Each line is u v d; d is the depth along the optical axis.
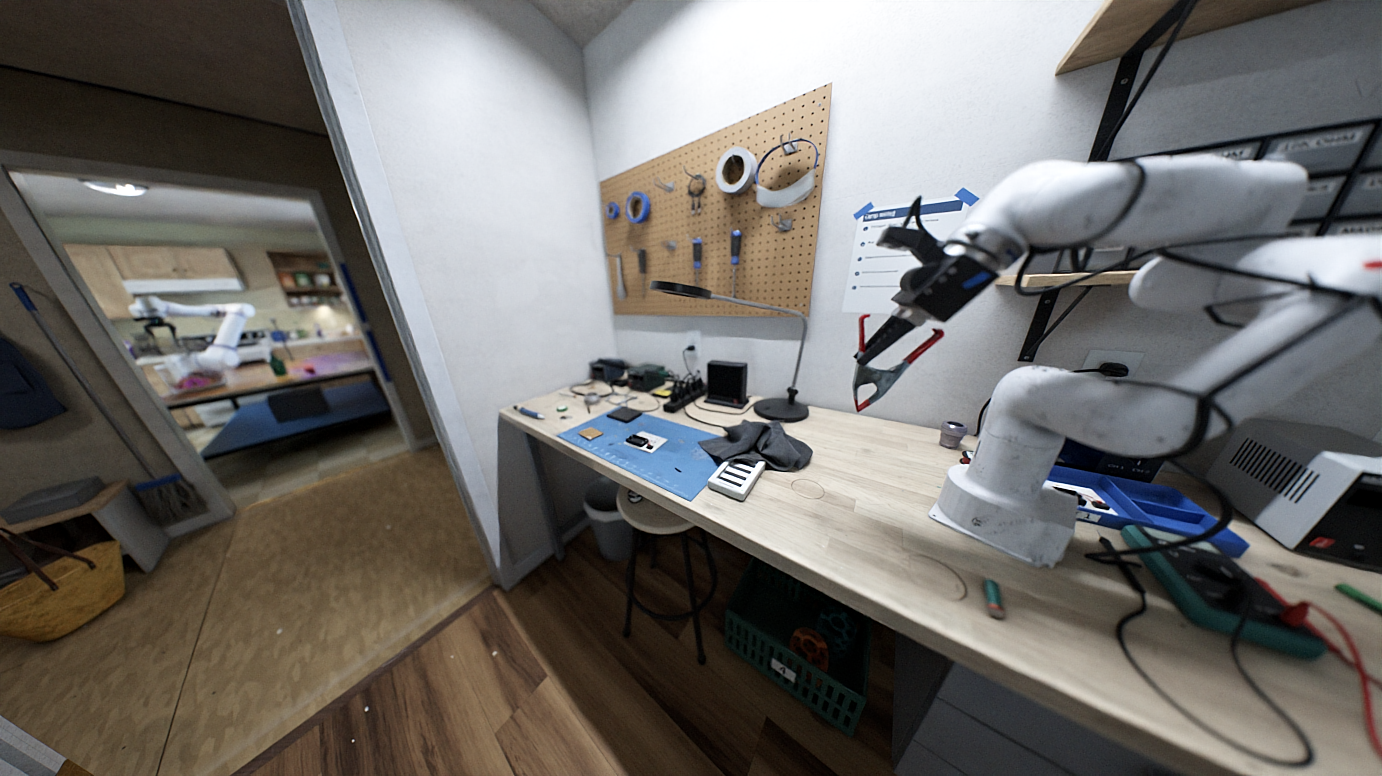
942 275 0.338
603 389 1.255
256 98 1.428
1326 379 0.431
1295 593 0.324
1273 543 0.387
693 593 0.904
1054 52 0.503
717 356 1.154
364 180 0.719
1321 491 0.352
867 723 0.796
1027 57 0.523
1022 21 0.514
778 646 0.829
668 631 1.058
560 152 1.124
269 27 1.071
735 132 0.853
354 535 1.577
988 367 0.683
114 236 2.844
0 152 1.087
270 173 1.674
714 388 1.022
